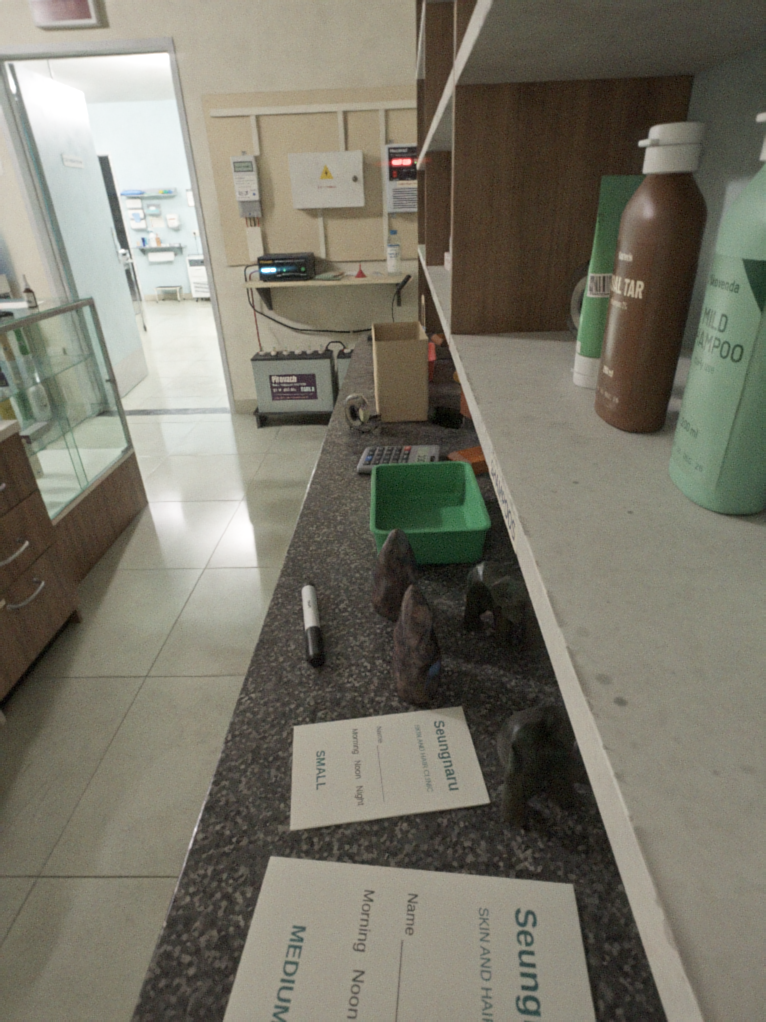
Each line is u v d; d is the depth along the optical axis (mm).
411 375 1206
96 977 1081
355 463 1061
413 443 1139
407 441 1150
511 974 352
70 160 3849
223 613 2044
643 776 142
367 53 3056
